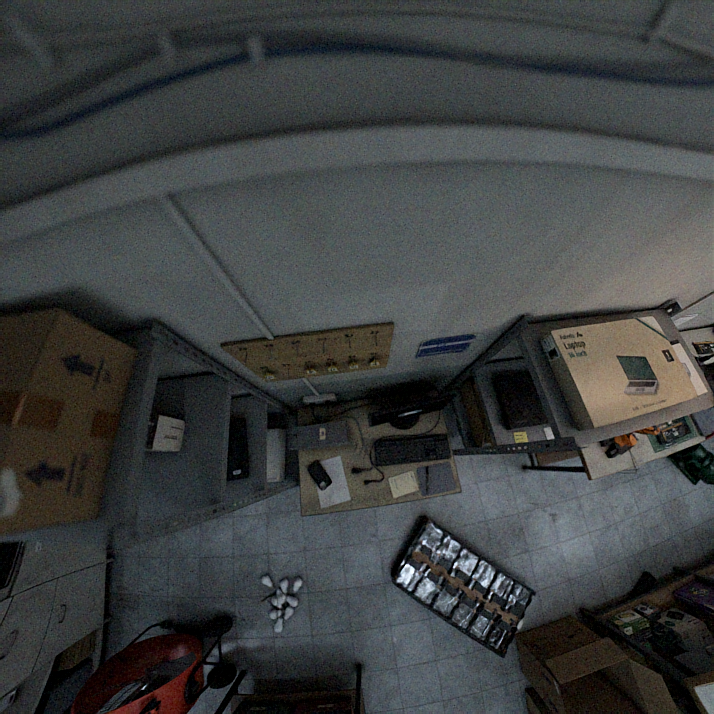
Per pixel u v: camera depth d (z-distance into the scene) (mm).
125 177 231
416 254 451
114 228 300
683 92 216
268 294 496
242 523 1816
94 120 187
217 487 658
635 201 372
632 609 1376
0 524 216
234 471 937
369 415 1090
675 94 218
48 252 299
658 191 351
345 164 270
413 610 1584
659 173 319
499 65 205
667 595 1390
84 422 352
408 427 1392
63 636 1135
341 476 1296
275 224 352
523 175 324
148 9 136
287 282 472
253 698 1194
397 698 1337
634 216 404
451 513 1854
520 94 230
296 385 1080
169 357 677
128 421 422
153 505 631
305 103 224
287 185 302
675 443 1318
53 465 291
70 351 337
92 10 131
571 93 227
